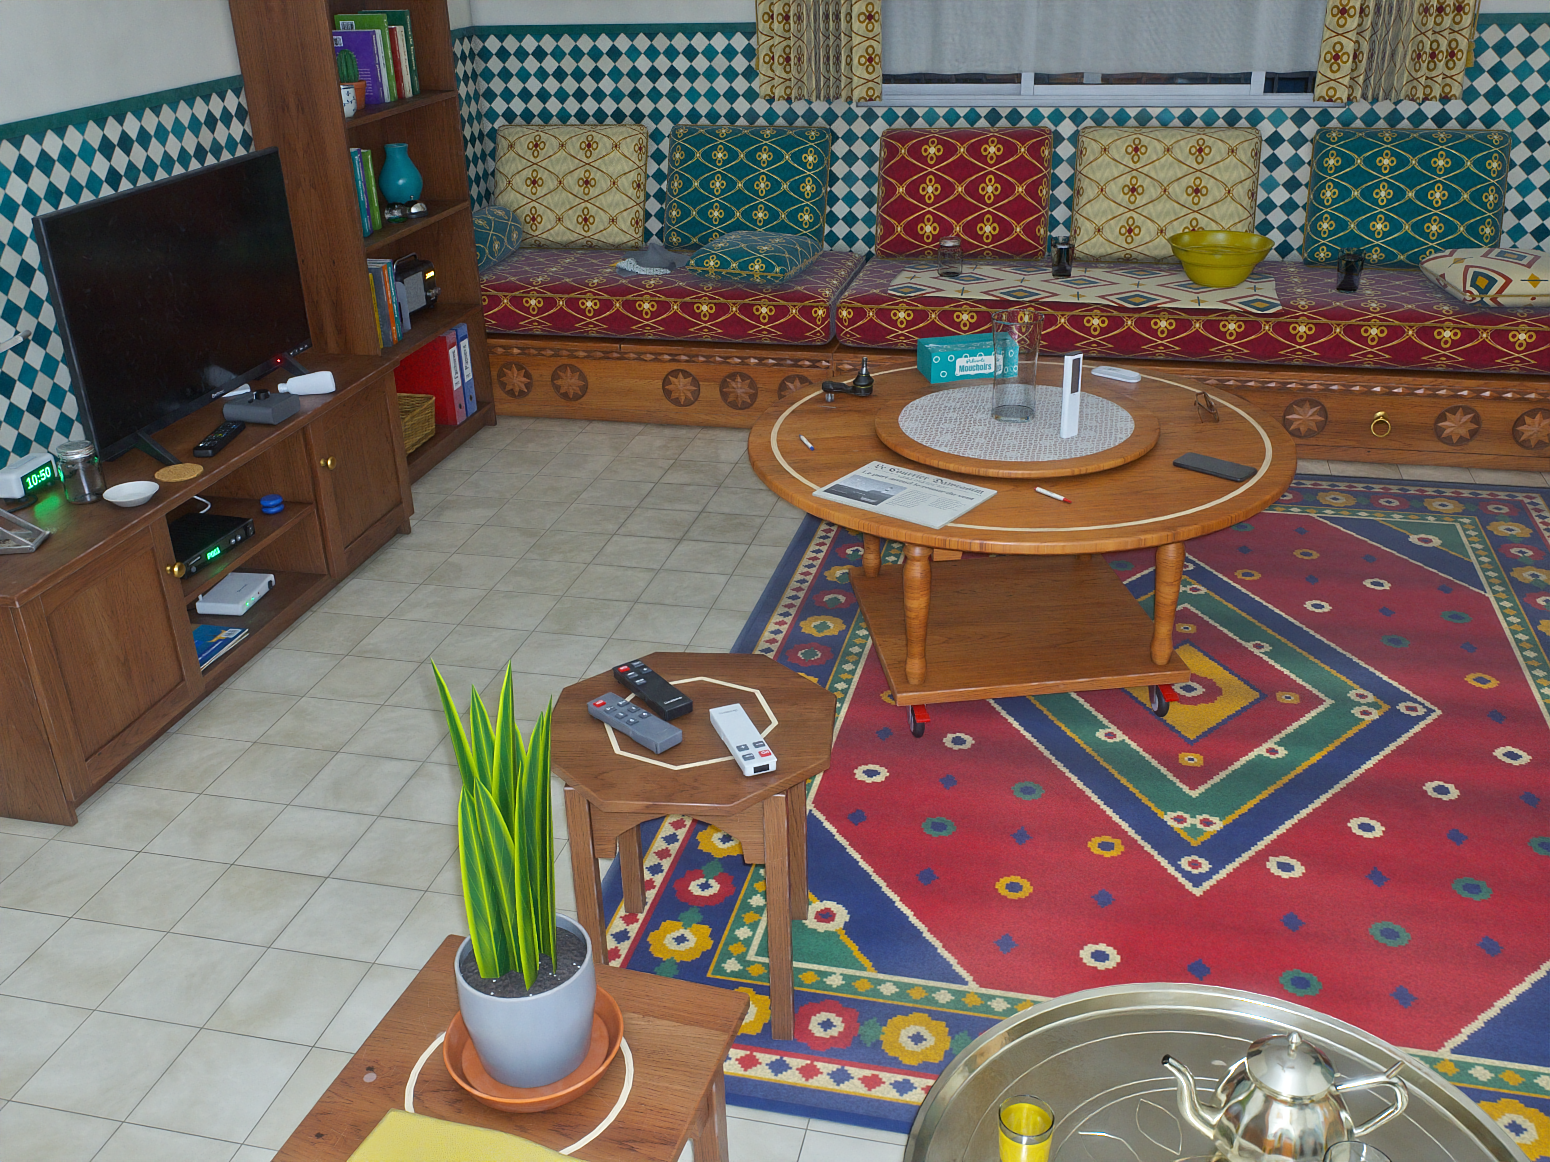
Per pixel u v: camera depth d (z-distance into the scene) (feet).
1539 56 14.440
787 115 16.467
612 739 7.041
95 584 9.224
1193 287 14.600
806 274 15.701
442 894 8.537
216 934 8.265
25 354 10.398
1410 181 14.654
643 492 14.225
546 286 15.744
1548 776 9.272
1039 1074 5.212
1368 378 13.959
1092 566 11.405
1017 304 14.567
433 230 15.322
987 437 9.721
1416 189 14.646
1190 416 10.276
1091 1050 5.312
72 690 9.128
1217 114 15.380
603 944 7.221
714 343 15.635
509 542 13.211
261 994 7.796
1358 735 9.782
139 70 11.347
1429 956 7.765
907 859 8.680
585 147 16.691
